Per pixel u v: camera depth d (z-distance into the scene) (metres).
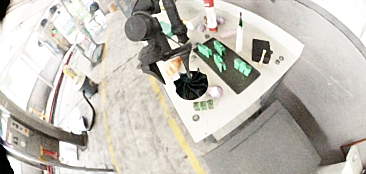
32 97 2.292
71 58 4.526
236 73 0.502
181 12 0.950
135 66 2.137
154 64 0.378
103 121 1.669
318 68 0.354
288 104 0.702
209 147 1.146
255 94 0.434
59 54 5.455
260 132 0.529
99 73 2.459
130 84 1.925
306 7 0.266
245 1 0.574
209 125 0.423
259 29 0.609
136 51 2.403
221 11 0.812
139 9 0.266
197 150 1.159
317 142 0.458
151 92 1.716
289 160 0.391
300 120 0.615
